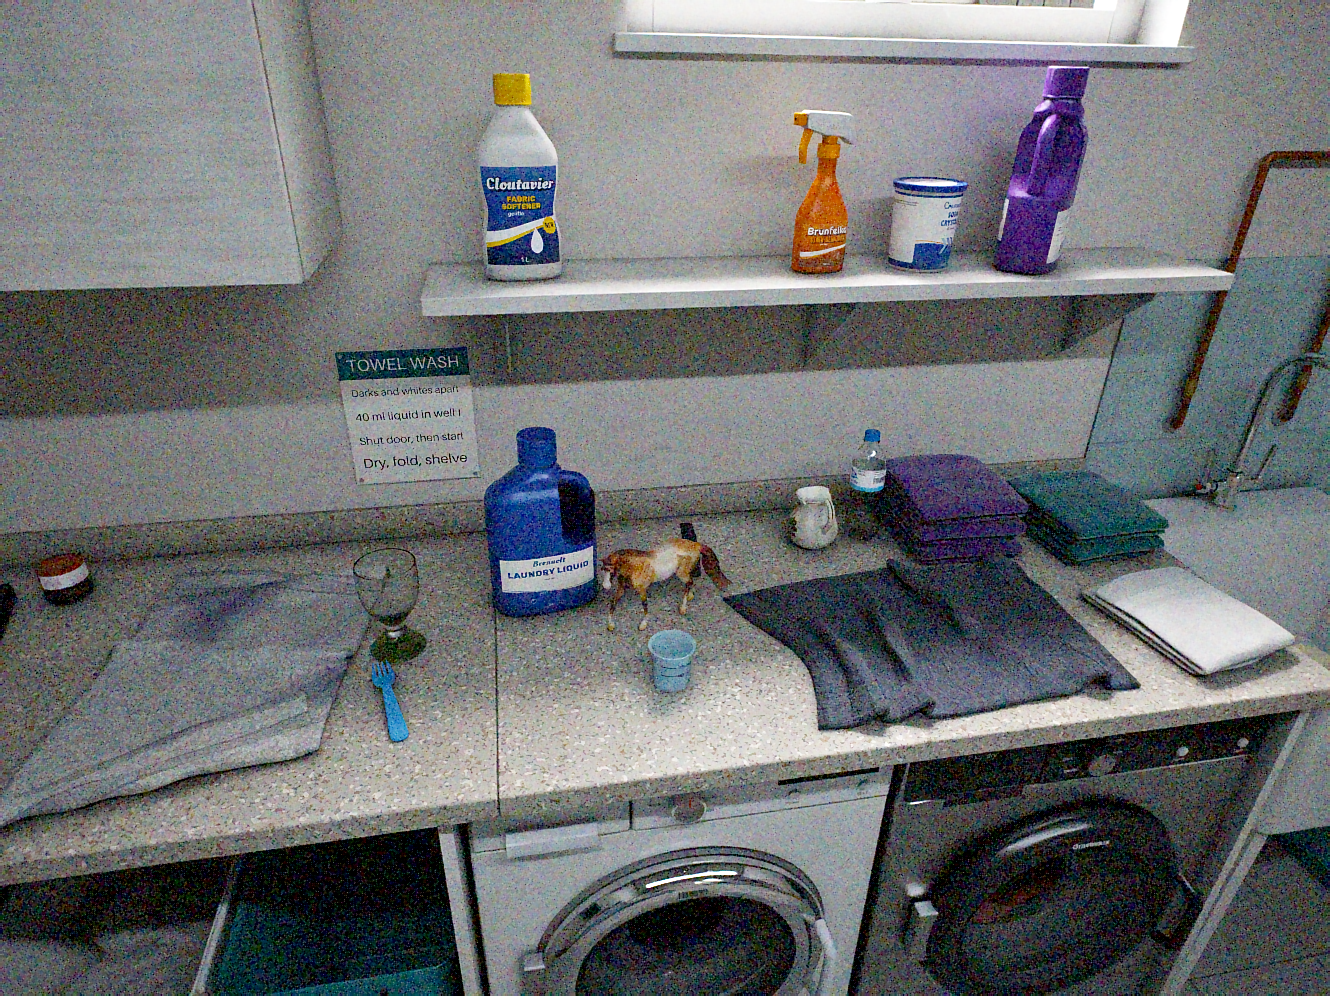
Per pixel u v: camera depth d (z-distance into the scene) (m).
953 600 1.342
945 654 1.220
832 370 1.511
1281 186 1.505
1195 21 1.339
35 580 1.353
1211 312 1.580
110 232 0.913
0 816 0.913
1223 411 1.713
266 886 1.367
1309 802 1.385
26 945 1.298
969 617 1.252
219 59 0.858
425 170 1.232
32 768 0.996
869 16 1.338
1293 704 1.177
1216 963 1.767
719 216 1.344
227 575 1.364
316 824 0.944
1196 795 1.334
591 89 1.223
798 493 1.460
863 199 1.374
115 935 1.357
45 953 1.341
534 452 1.182
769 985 1.344
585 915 1.177
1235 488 1.711
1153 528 1.443
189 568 1.392
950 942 1.315
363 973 1.708
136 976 1.313
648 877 1.171
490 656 1.205
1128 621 1.279
